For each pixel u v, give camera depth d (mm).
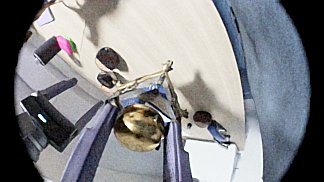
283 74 78
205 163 571
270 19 59
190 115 407
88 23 180
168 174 65
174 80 259
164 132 99
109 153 551
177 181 54
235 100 234
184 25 138
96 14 156
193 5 108
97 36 210
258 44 128
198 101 301
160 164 839
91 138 56
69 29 208
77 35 223
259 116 228
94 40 225
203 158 604
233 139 509
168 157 76
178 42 167
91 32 203
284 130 82
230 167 453
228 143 561
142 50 210
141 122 82
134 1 124
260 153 610
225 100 250
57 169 203
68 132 118
